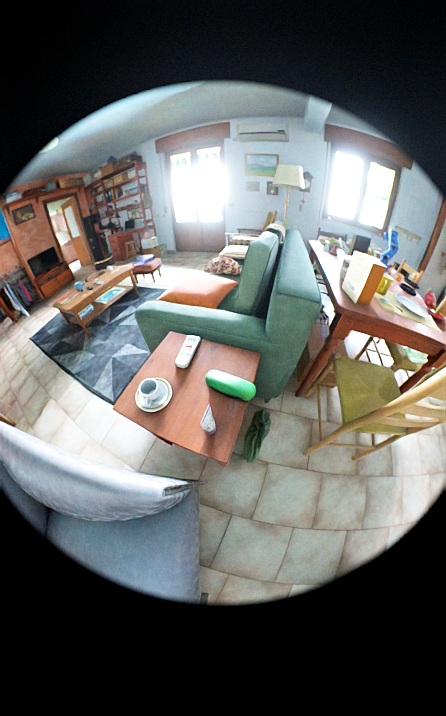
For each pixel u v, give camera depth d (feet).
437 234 3.602
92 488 0.578
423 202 3.335
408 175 2.900
